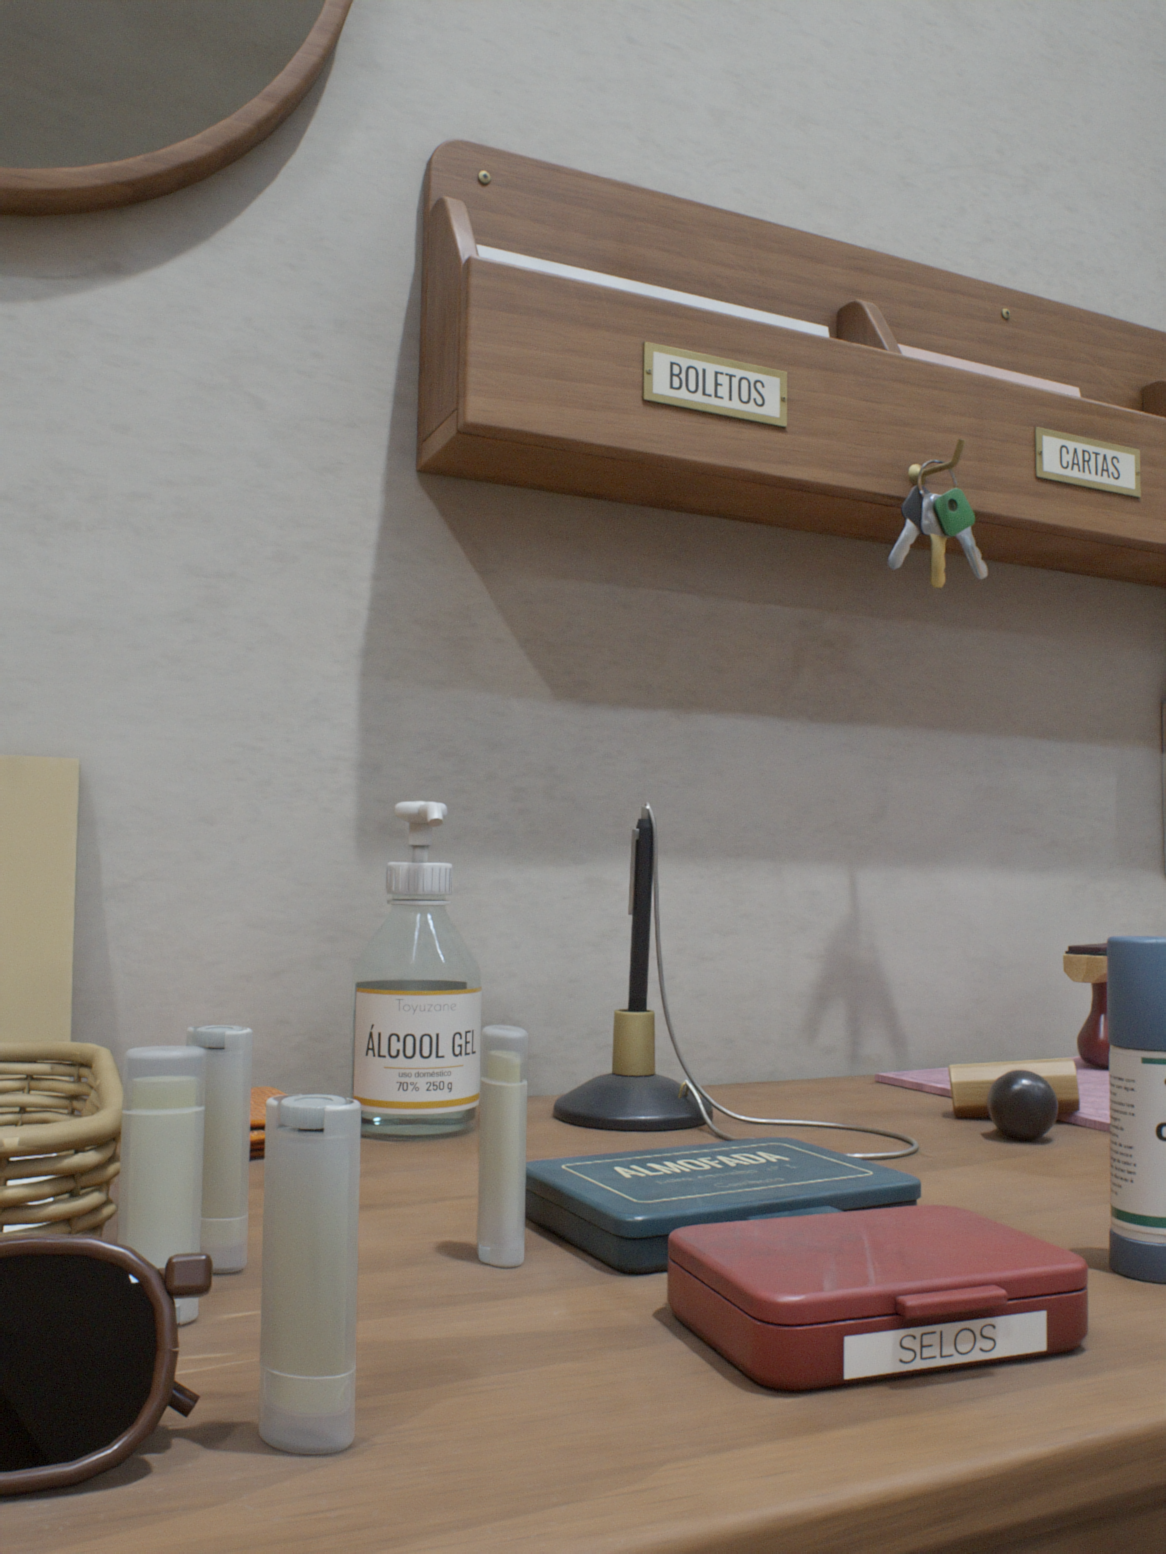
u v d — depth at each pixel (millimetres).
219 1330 311
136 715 588
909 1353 284
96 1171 349
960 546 777
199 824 597
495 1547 212
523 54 695
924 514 670
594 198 694
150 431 599
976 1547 256
